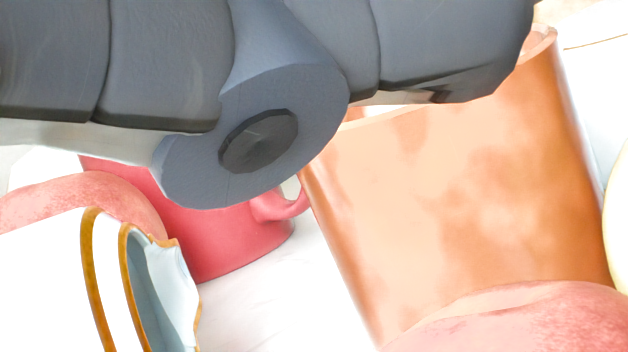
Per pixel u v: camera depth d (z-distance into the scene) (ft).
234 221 2.257
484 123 1.315
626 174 1.272
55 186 2.011
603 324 0.934
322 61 0.376
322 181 1.376
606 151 1.751
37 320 1.506
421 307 1.368
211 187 0.392
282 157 0.399
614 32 1.702
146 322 1.758
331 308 1.933
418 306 1.369
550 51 1.363
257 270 2.226
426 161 1.318
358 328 1.822
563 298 0.964
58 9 0.326
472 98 0.436
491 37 0.413
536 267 1.350
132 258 1.733
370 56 0.393
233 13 0.375
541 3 2.808
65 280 1.515
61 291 1.511
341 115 0.398
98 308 1.505
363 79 0.394
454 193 1.324
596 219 1.394
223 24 0.363
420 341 0.947
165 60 0.348
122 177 2.240
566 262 1.363
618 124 1.723
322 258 2.164
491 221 1.333
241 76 0.364
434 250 1.342
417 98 0.425
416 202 1.331
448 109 1.306
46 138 0.354
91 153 0.367
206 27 0.358
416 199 1.330
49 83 0.327
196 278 2.259
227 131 0.376
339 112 0.396
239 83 0.364
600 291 0.983
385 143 1.319
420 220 1.336
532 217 1.342
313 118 0.392
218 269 2.257
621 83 1.703
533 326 0.930
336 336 1.823
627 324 0.940
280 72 0.369
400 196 1.333
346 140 1.333
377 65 0.396
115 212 1.998
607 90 1.716
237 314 2.053
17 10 0.317
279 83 0.372
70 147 0.362
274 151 0.391
